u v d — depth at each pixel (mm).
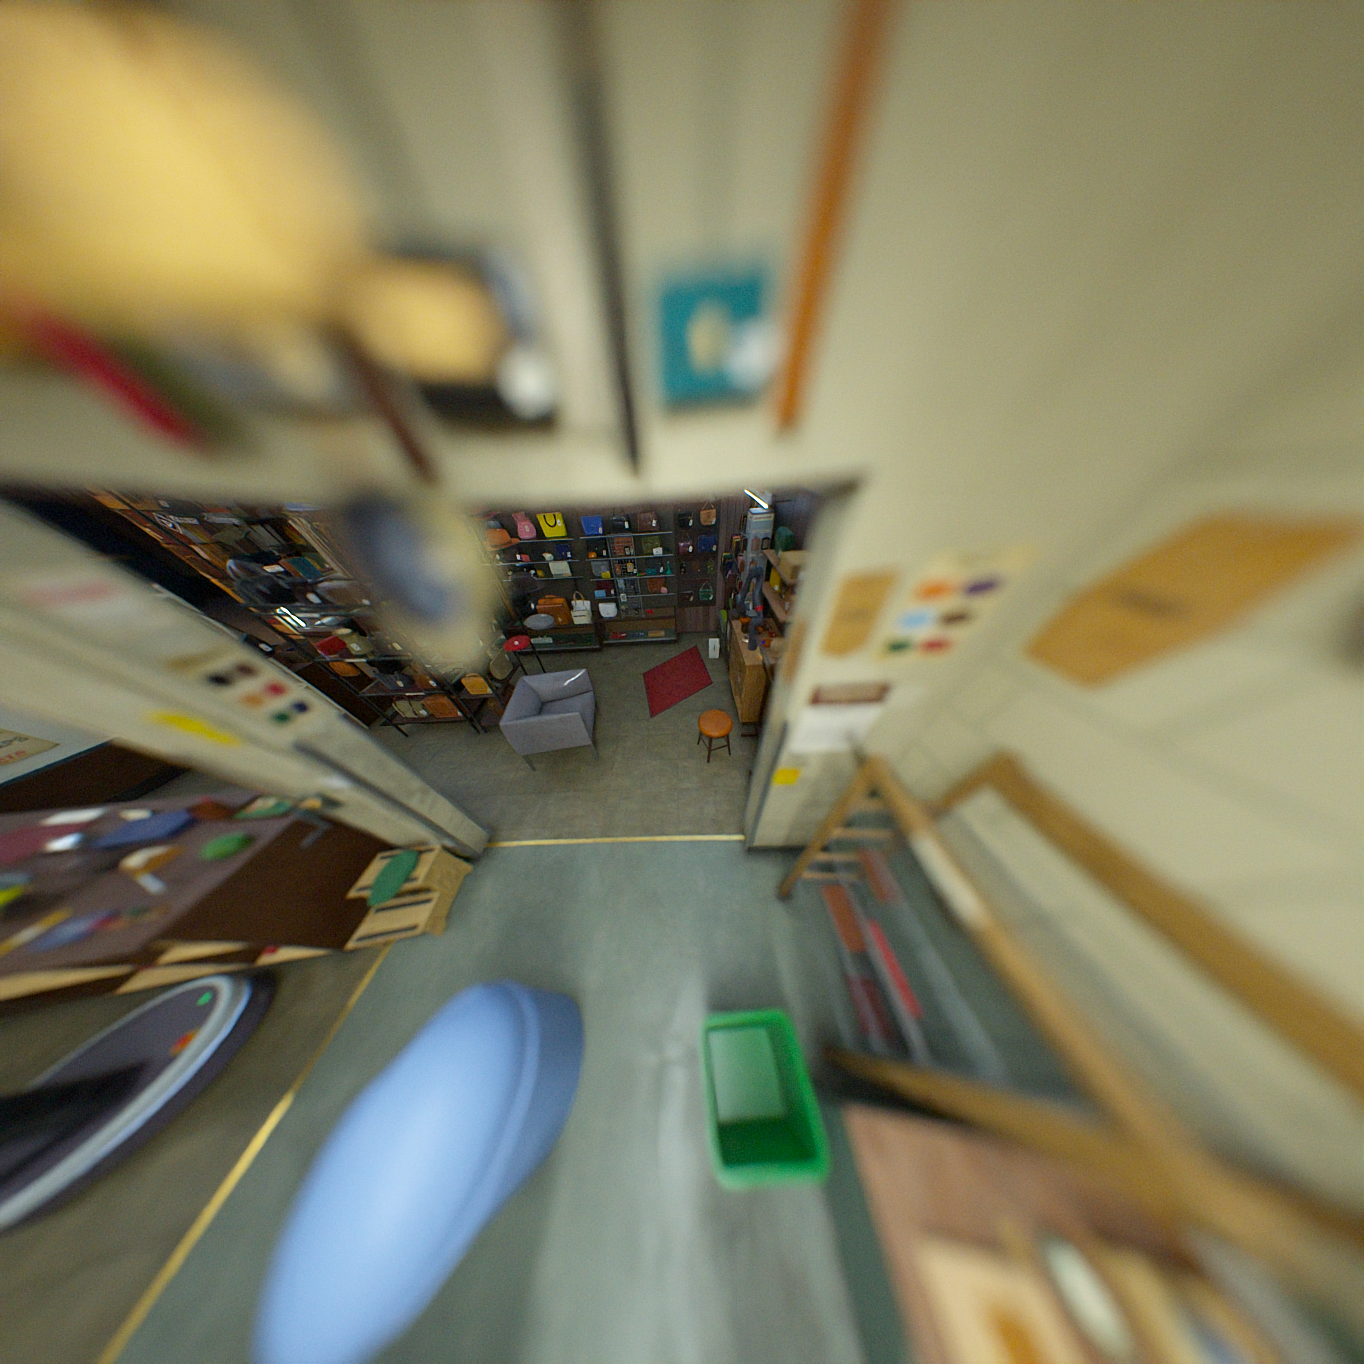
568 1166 1431
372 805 1680
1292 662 624
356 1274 815
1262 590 640
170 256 206
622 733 3211
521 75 413
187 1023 1739
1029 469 680
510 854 2339
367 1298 819
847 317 537
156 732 1264
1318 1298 755
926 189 485
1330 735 608
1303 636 618
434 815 1952
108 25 215
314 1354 807
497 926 2012
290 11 447
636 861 2230
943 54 446
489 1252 1360
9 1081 1920
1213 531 678
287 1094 1684
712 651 4101
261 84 469
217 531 4089
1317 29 478
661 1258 1314
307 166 490
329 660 2676
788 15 430
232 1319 1400
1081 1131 592
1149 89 476
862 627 922
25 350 585
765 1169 1112
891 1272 852
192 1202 1562
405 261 463
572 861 2264
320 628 4366
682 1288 1286
